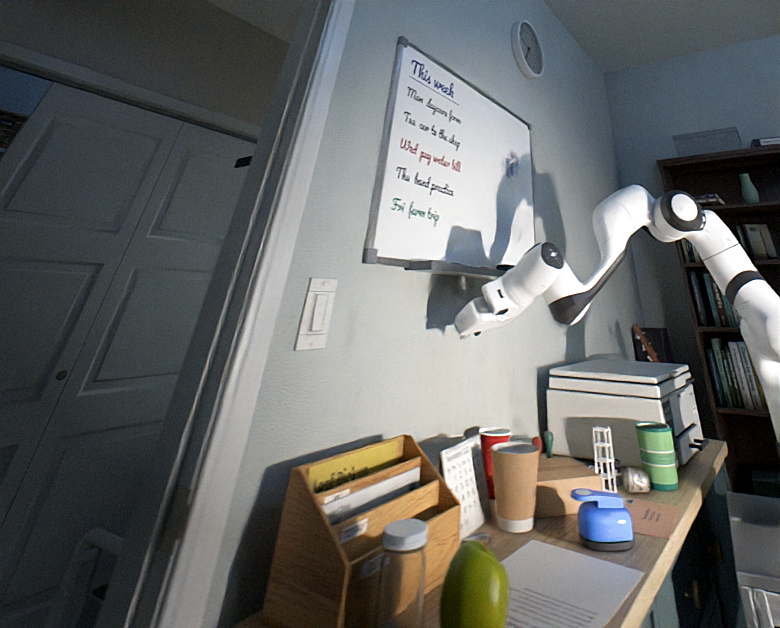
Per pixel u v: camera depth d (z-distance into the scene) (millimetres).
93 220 1980
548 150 2054
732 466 1939
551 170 2015
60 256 1853
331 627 546
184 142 2393
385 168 1084
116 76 2188
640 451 1094
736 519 952
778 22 2861
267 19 2878
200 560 580
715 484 1259
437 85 1394
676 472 1062
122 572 590
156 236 2166
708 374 2065
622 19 2845
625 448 1191
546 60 2404
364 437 845
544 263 1018
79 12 2134
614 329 2107
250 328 719
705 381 2270
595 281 1082
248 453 674
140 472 1871
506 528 841
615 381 1290
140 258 2081
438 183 1252
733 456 2013
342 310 884
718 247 1150
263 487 678
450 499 763
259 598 634
